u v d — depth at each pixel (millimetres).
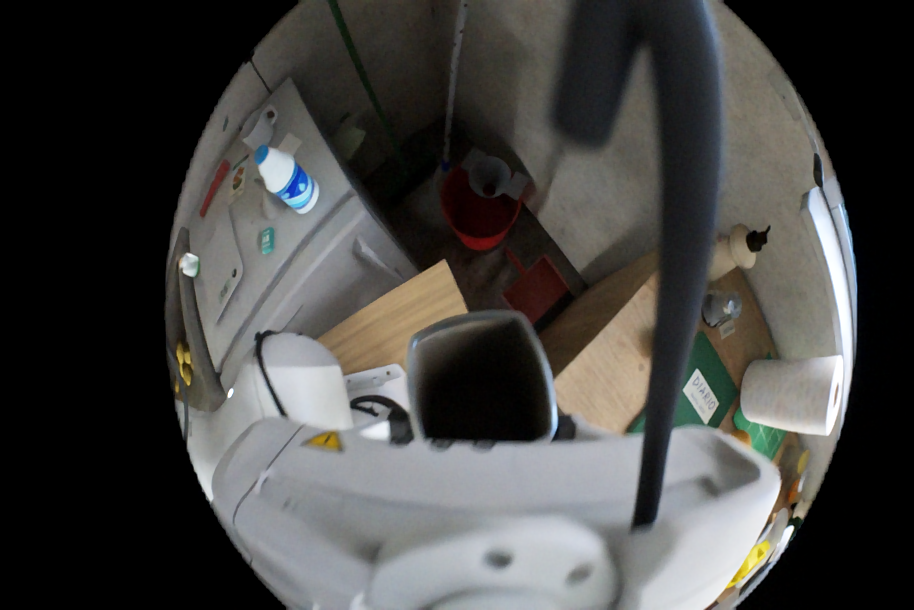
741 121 342
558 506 80
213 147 462
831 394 243
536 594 53
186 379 604
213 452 130
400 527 68
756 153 354
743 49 223
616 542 62
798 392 340
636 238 875
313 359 192
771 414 413
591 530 71
